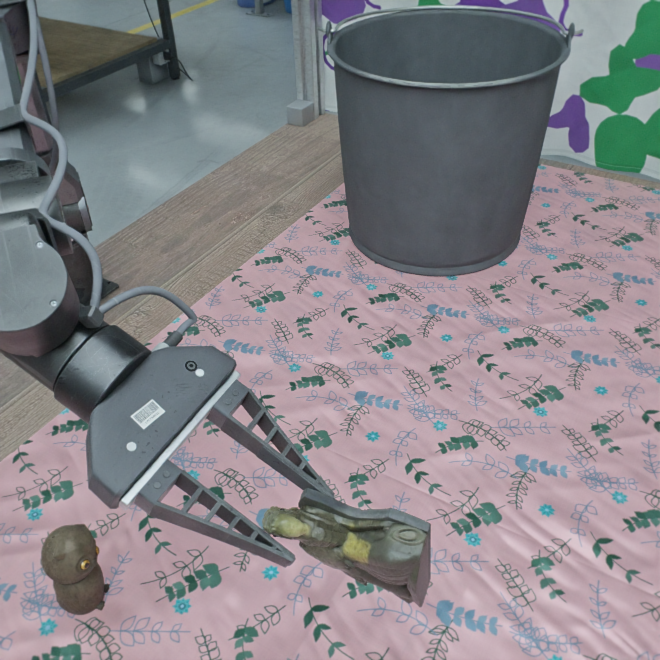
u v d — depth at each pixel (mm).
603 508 656
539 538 634
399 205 893
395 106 809
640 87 1086
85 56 3308
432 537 638
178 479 445
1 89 531
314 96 1351
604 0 1050
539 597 590
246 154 1271
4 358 855
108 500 424
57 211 467
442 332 862
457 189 859
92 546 567
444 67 1032
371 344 849
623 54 1071
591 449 711
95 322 440
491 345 840
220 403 473
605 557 616
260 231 1062
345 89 859
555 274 948
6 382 821
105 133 3150
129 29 4368
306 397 783
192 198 1150
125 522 663
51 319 396
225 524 657
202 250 1027
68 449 736
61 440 746
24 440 749
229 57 3891
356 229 989
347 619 581
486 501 667
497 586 599
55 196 468
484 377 798
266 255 1009
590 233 1024
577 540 631
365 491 681
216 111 3301
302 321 889
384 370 813
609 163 1170
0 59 547
